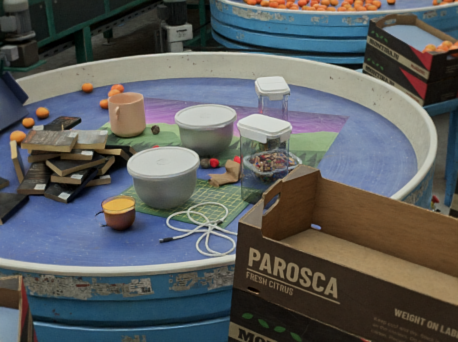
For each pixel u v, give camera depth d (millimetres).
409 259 1549
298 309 1378
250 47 4854
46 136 2467
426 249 1518
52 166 2416
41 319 1889
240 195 2382
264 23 4670
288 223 1591
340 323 1339
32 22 3717
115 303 1811
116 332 1850
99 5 4315
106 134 2546
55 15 3903
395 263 1543
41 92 3454
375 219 1553
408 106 2831
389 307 1268
